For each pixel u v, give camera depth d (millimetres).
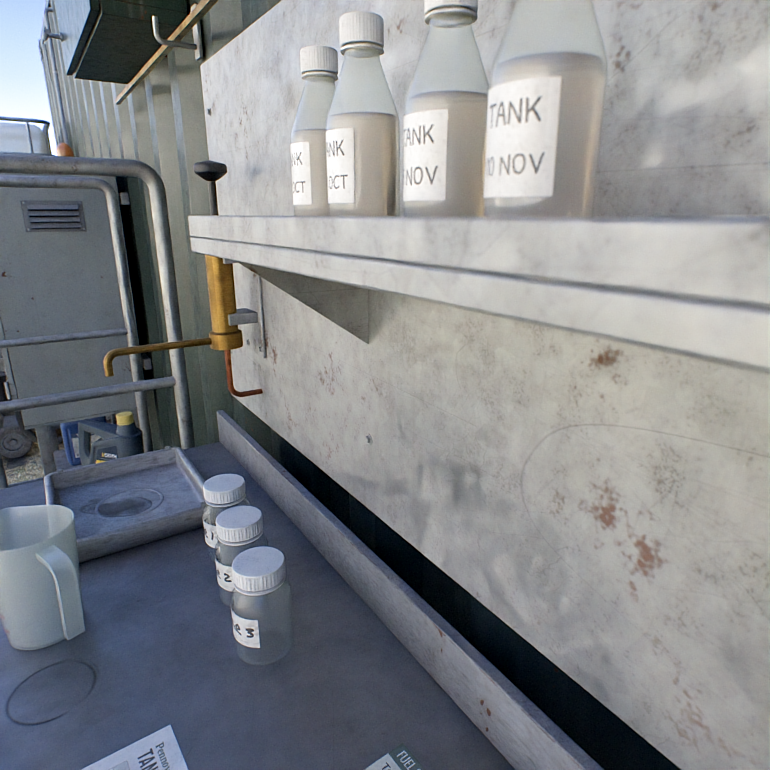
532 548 468
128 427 1660
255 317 930
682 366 332
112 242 2007
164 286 1263
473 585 549
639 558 380
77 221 1930
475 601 615
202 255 1358
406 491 628
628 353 361
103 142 2371
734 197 293
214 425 1500
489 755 497
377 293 610
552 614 461
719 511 328
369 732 520
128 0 1124
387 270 258
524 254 186
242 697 558
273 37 723
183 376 1332
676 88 309
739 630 329
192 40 1206
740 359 134
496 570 514
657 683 384
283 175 767
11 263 1860
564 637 454
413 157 343
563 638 455
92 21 1169
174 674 586
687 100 305
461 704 540
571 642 448
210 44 1036
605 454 390
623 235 154
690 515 343
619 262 157
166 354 1927
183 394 1342
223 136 947
